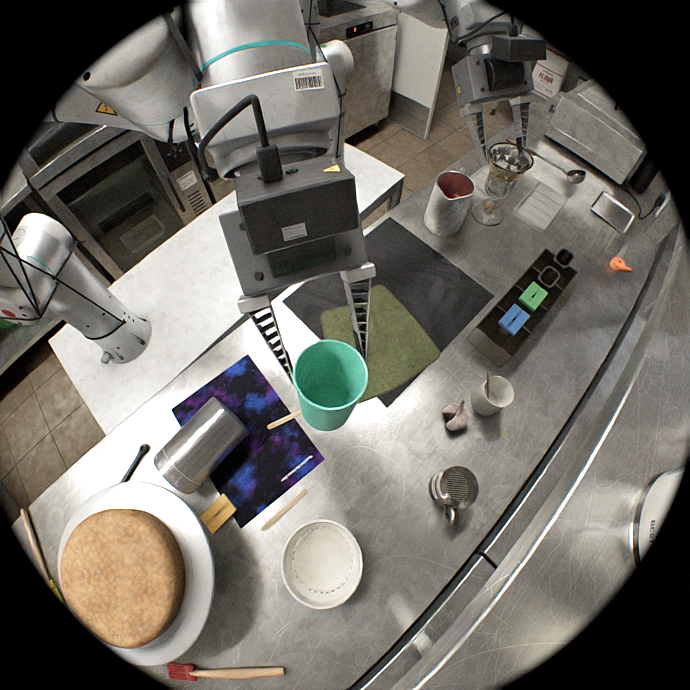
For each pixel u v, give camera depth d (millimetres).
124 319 799
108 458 654
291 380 326
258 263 259
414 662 502
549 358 737
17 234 519
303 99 196
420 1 414
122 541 448
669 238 909
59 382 1679
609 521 219
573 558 210
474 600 220
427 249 870
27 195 1116
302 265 255
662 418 249
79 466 646
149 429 681
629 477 231
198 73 198
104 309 712
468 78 441
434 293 812
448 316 785
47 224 553
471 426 676
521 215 926
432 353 743
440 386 713
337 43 786
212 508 603
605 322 775
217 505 605
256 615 539
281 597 552
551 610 196
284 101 194
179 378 729
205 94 184
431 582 559
